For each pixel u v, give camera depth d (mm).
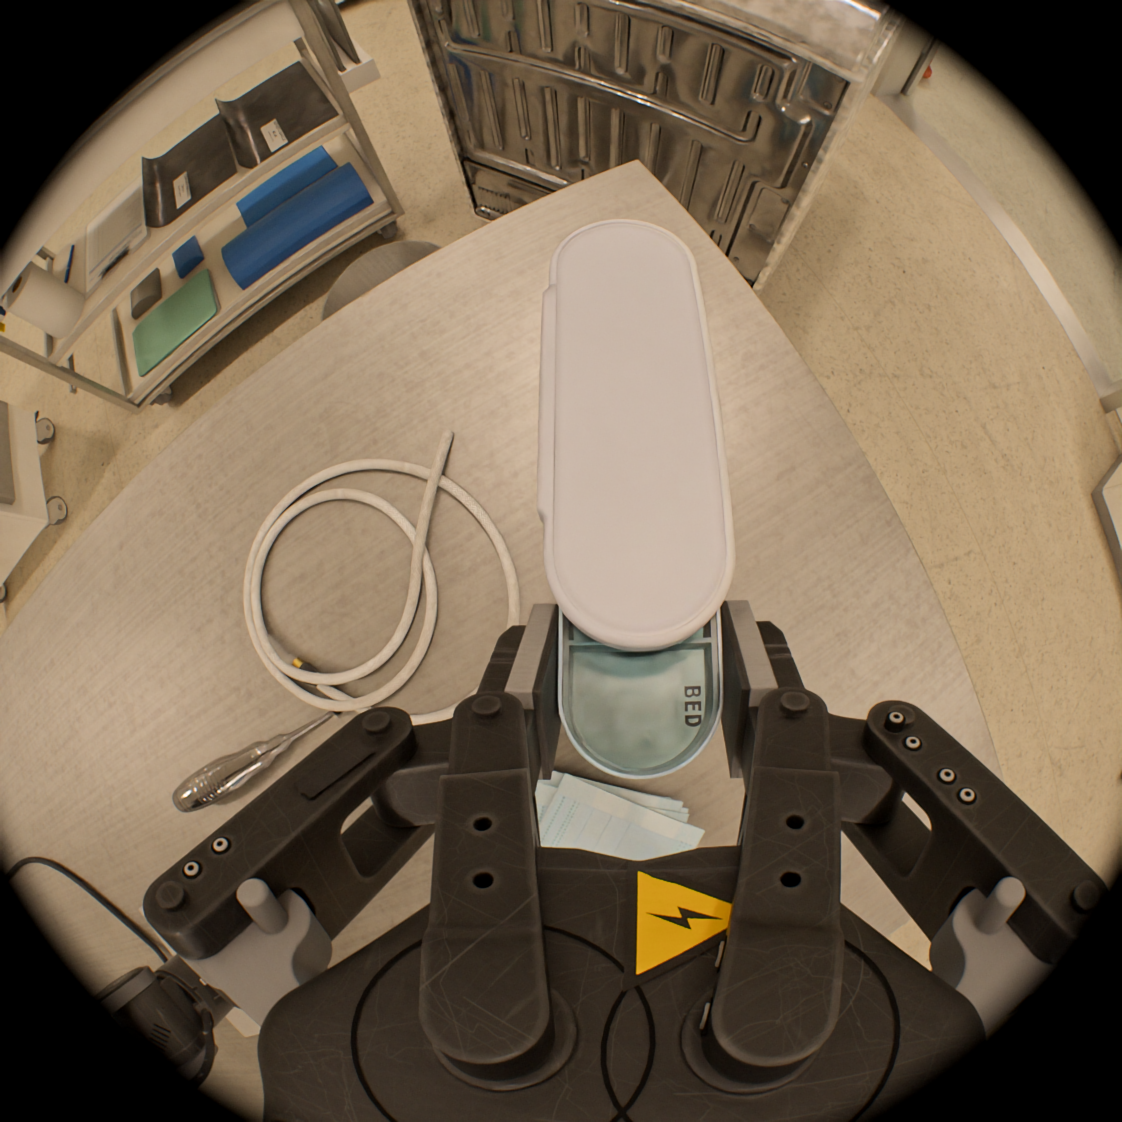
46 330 798
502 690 109
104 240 873
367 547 374
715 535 116
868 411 1266
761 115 582
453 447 376
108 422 1367
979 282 1281
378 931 352
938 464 1248
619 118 748
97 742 373
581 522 119
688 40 507
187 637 375
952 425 1254
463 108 886
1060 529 1214
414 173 1376
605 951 53
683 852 67
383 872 86
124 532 385
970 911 50
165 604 378
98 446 1362
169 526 383
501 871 58
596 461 122
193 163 873
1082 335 1251
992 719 1188
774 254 861
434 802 93
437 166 1374
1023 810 55
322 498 371
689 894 59
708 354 127
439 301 386
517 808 68
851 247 1303
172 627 377
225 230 1212
